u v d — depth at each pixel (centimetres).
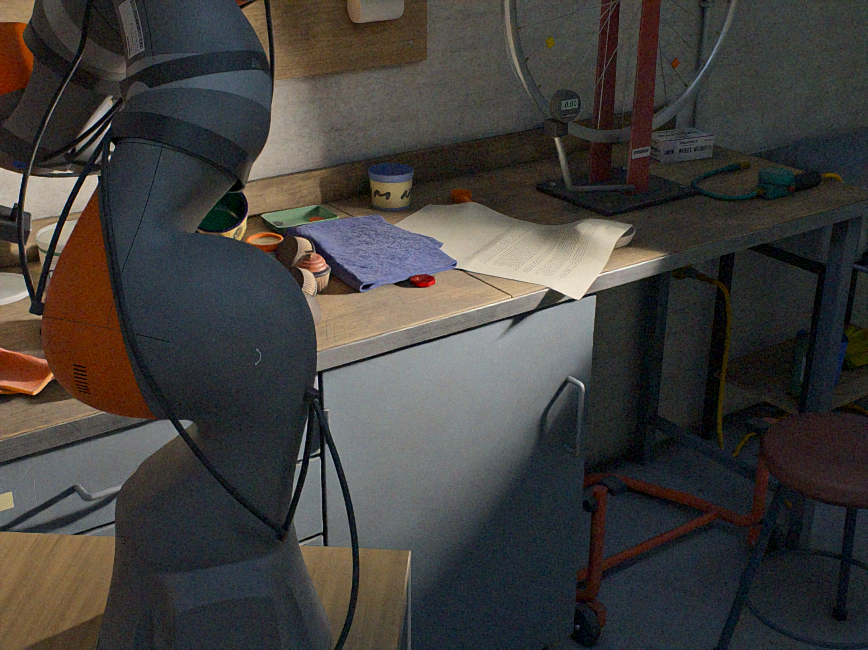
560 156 231.7
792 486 227.8
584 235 221.5
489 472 215.7
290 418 110.6
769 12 309.7
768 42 313.3
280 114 236.5
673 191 252.4
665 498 309.3
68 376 106.7
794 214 243.3
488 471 215.4
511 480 219.8
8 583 135.9
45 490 165.0
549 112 232.8
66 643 126.5
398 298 201.0
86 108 136.0
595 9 275.0
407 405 198.8
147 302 103.9
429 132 259.1
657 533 299.9
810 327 312.7
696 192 253.4
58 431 161.2
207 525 111.4
